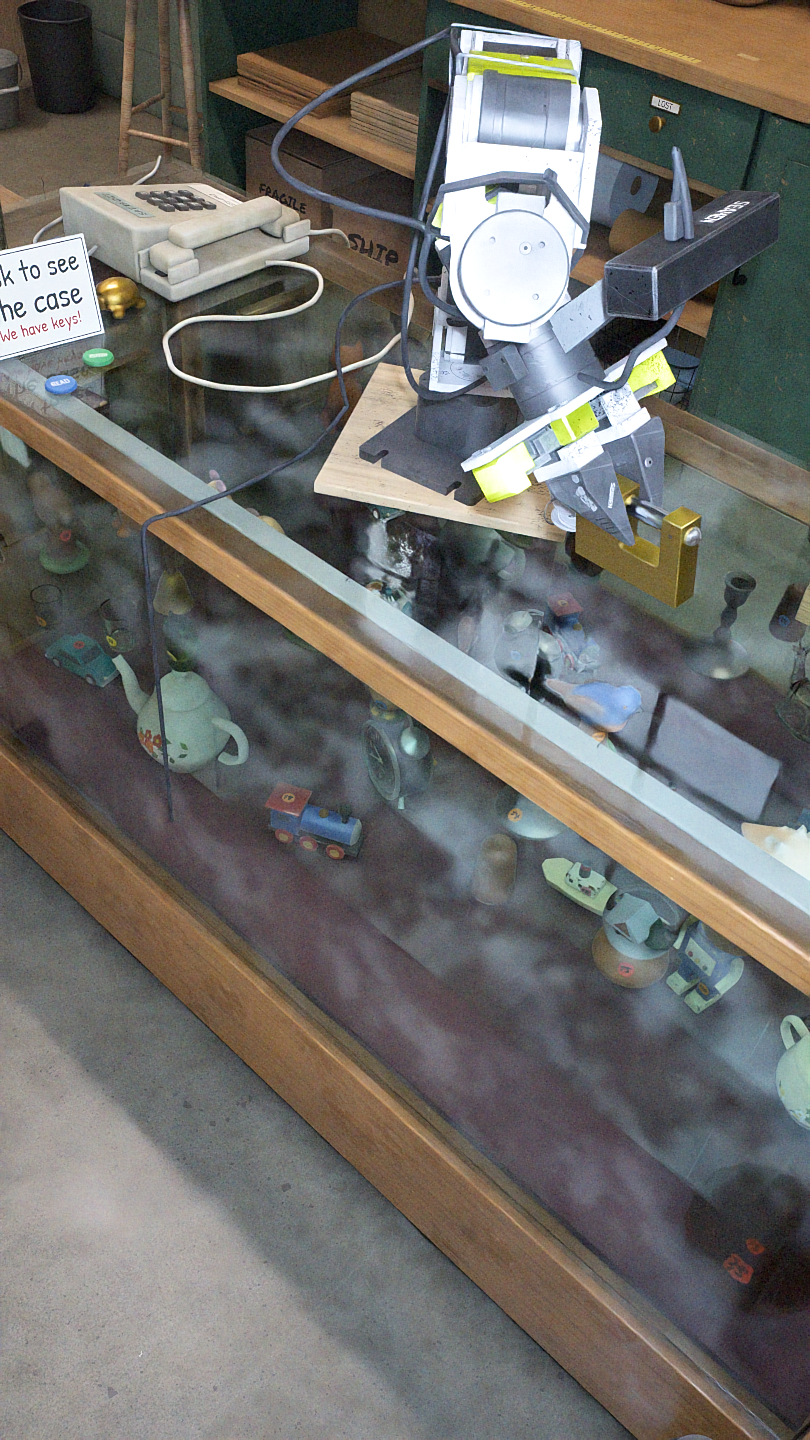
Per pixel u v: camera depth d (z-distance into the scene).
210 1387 1.459
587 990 1.518
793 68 2.296
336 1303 1.536
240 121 3.374
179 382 1.849
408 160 2.946
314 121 3.084
